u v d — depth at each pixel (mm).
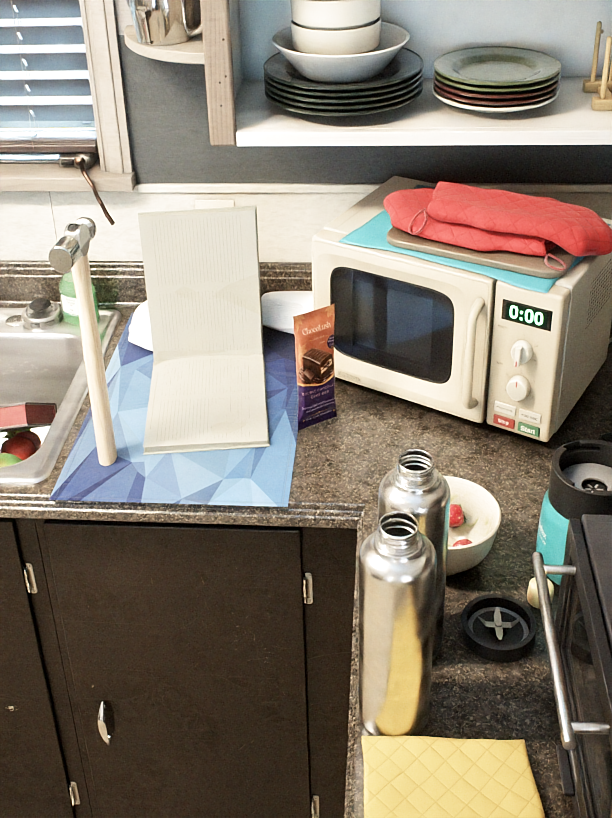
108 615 1710
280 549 1606
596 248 1539
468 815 1083
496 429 1679
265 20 1800
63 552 1650
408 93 1637
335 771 1866
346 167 1927
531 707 1207
